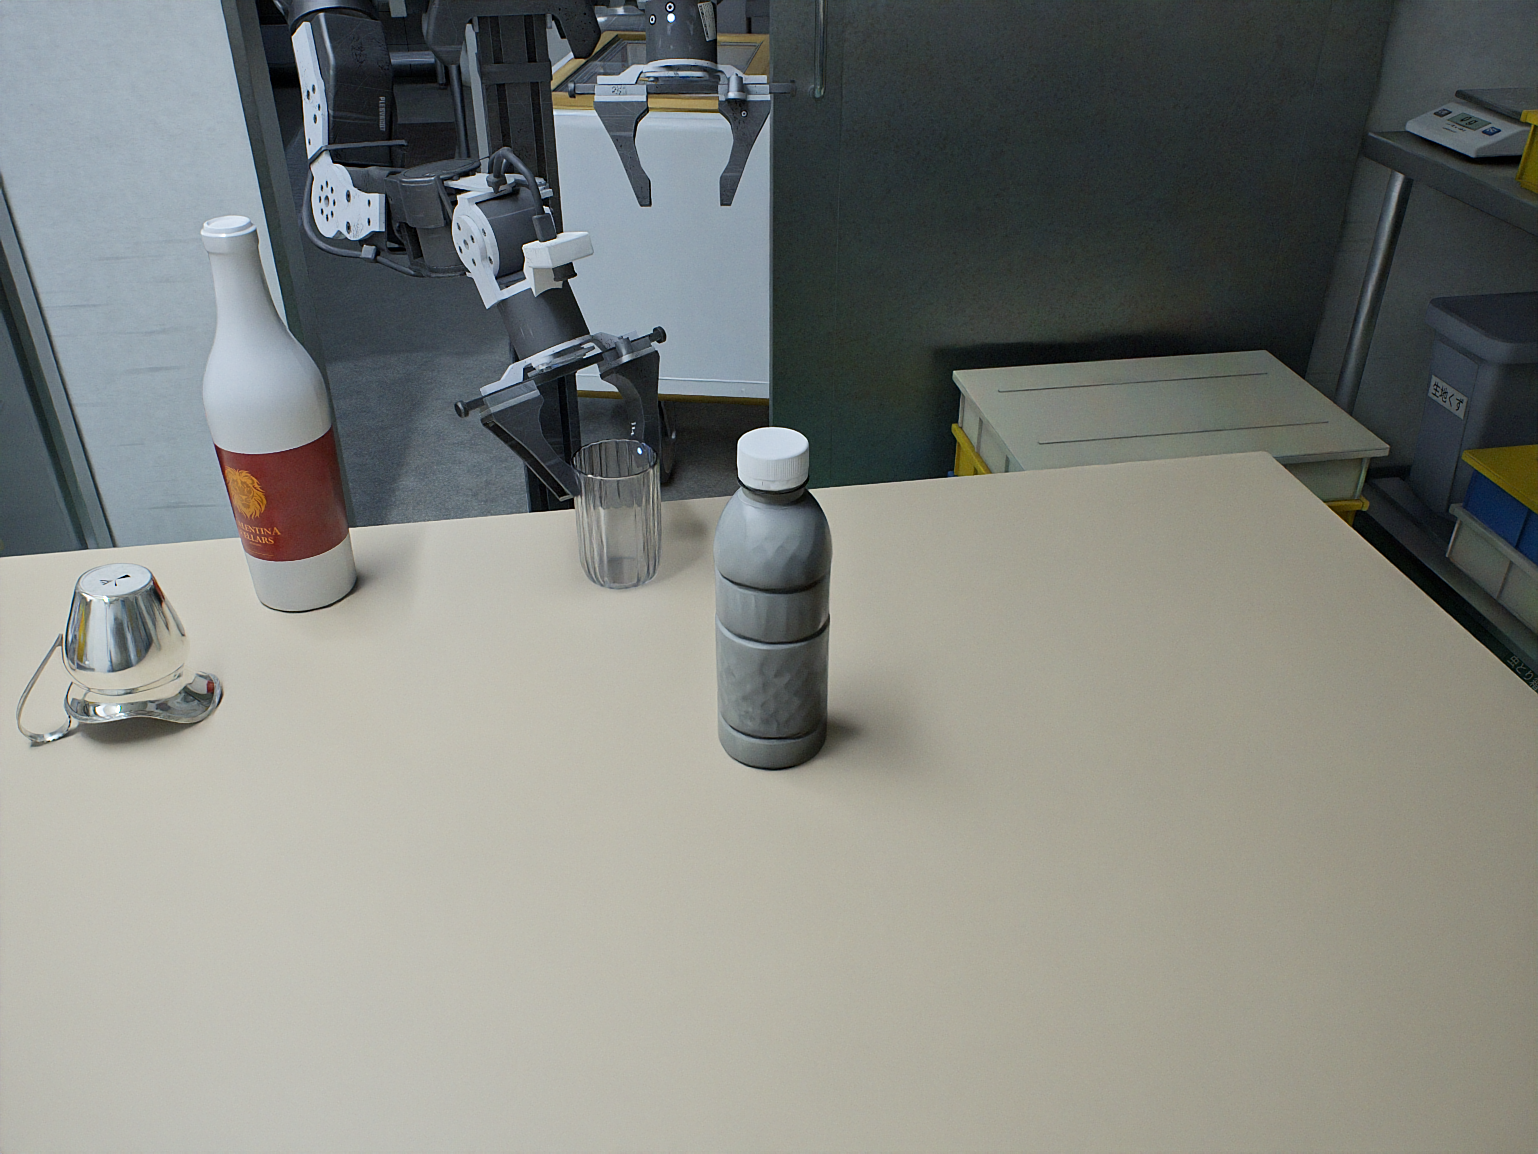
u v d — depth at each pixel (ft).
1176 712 2.844
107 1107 2.000
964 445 7.272
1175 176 7.133
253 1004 2.167
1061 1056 2.085
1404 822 2.550
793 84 3.345
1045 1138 1.960
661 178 7.645
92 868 2.432
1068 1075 2.055
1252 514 3.599
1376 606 3.206
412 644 3.054
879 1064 2.071
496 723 2.803
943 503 3.646
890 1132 1.968
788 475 2.367
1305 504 3.649
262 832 2.515
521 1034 2.117
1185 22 6.700
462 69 20.228
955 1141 1.955
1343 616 3.168
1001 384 7.155
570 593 3.244
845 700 2.877
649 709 2.847
